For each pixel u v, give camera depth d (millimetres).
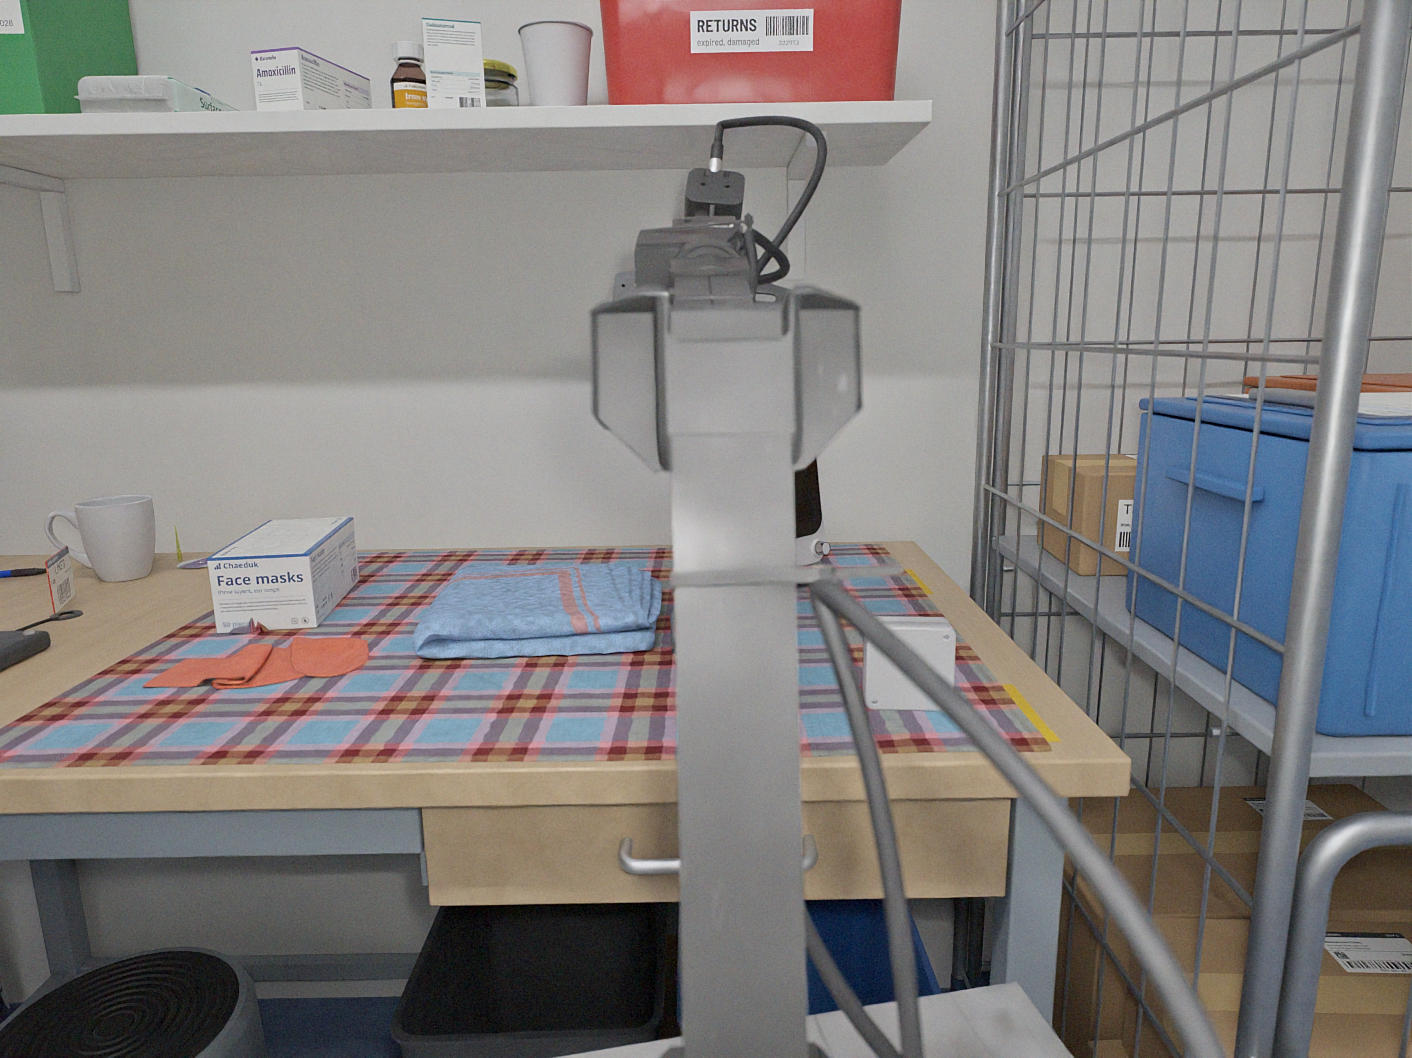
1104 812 1240
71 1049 981
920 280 1235
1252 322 1248
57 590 1025
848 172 1205
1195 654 780
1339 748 604
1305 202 1215
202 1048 979
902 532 1308
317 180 1205
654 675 802
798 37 949
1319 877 595
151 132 949
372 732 695
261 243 1222
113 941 1443
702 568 292
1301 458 632
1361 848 590
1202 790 1294
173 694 776
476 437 1277
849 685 279
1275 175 1208
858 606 270
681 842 287
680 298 456
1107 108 1190
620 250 1225
